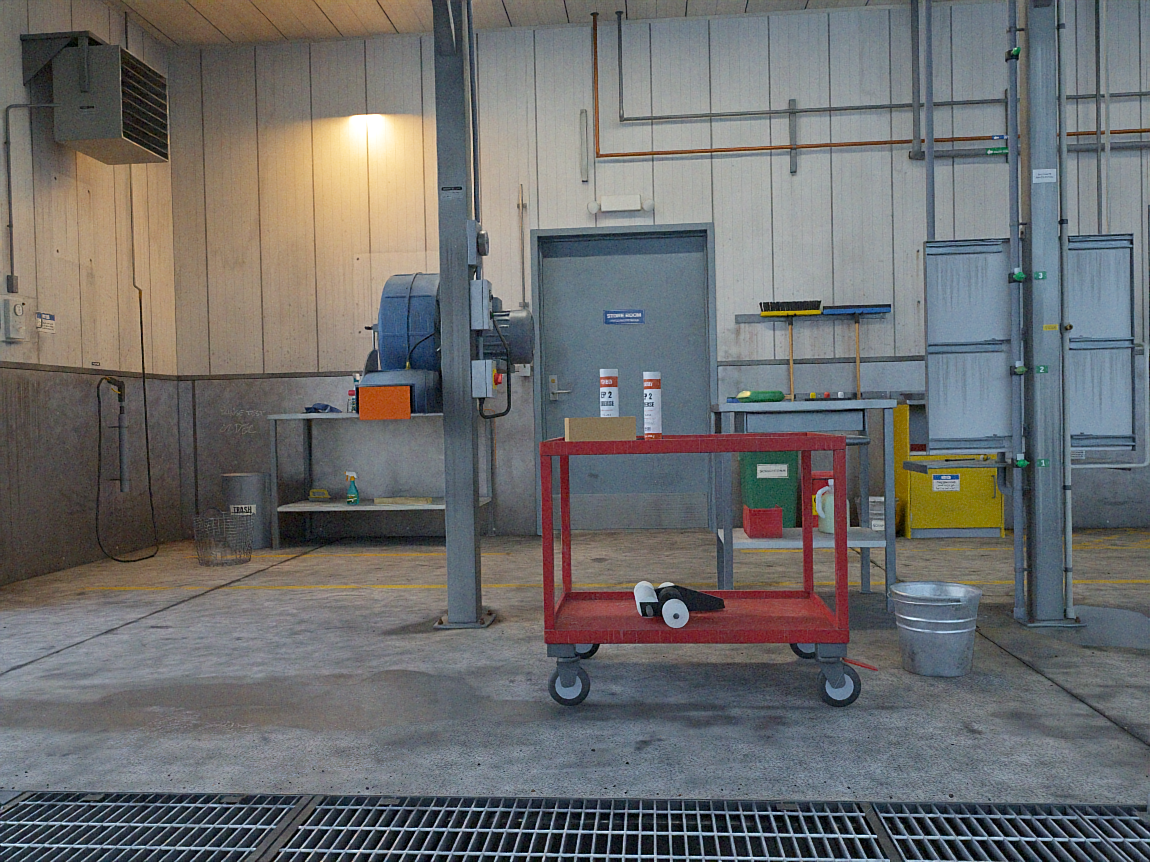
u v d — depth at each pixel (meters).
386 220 6.769
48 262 5.464
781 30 6.506
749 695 2.778
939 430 3.737
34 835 1.948
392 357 3.971
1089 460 3.837
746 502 6.167
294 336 6.844
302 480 6.860
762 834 1.862
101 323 5.980
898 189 6.459
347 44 6.769
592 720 2.582
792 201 6.521
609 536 6.527
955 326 3.724
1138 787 2.048
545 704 2.735
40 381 5.370
